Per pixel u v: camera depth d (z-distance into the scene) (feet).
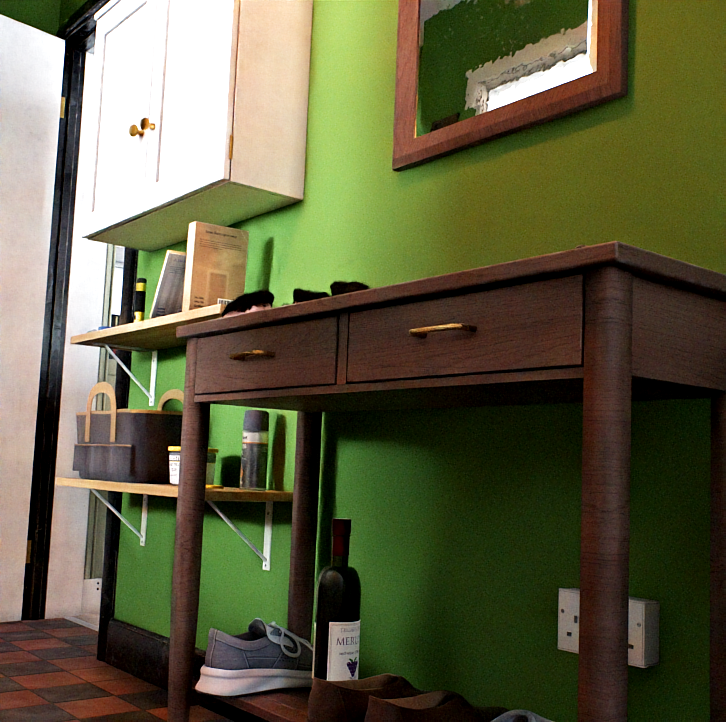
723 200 4.119
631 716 4.232
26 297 10.417
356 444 5.967
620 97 4.608
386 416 5.763
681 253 4.258
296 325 4.755
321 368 4.552
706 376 3.649
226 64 6.398
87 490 10.931
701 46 4.280
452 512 5.240
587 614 3.209
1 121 10.279
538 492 4.774
